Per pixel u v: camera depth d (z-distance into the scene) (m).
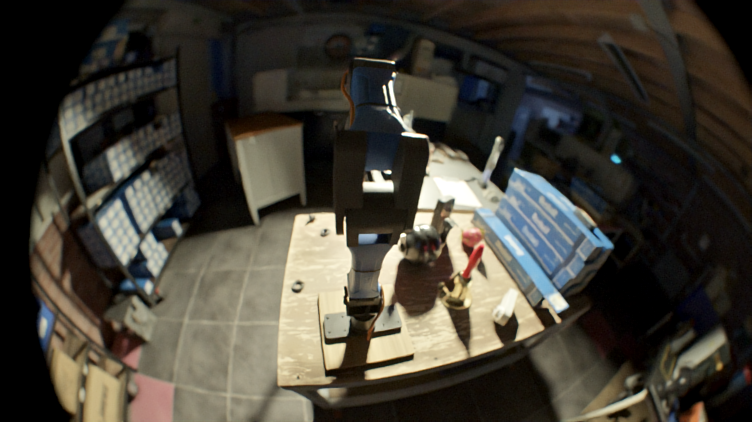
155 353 0.667
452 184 1.237
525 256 0.765
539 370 1.269
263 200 1.702
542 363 1.314
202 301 1.103
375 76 0.231
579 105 4.382
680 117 0.872
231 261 1.426
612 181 2.364
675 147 1.655
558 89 4.285
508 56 2.999
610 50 0.842
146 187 0.731
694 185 1.624
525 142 4.204
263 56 2.295
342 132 0.167
